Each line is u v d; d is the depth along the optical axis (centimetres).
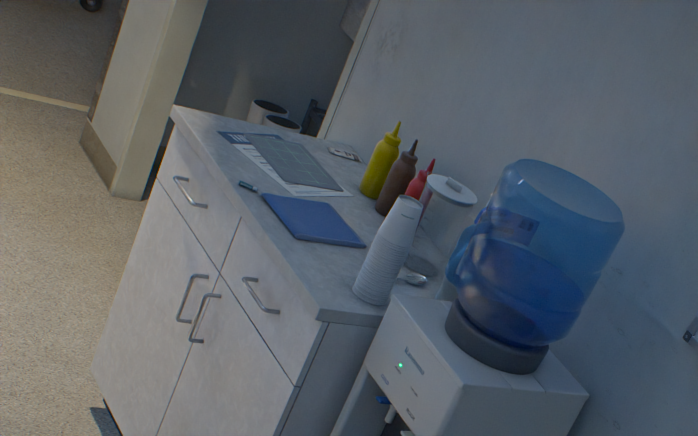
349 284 287.5
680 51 270.1
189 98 504.8
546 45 302.0
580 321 288.5
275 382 287.8
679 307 266.4
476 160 319.5
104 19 628.0
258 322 294.8
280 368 286.5
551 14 301.2
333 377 285.8
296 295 283.0
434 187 299.7
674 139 270.0
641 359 273.8
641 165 276.8
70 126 512.8
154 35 459.2
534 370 272.4
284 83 521.3
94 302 413.6
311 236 296.7
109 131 484.3
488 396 259.9
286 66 517.2
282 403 285.1
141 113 465.2
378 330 277.0
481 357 264.8
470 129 321.9
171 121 506.9
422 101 337.7
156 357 332.5
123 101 476.2
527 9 307.8
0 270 404.8
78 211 458.5
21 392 358.7
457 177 324.9
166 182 333.0
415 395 265.7
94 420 362.8
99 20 623.8
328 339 278.3
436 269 316.6
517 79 309.2
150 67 459.9
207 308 313.4
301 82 524.8
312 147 346.9
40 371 370.6
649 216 274.2
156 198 336.9
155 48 457.8
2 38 553.8
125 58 476.5
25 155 475.5
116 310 351.9
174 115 326.8
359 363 287.2
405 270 307.7
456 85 327.1
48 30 584.4
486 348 263.6
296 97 527.8
